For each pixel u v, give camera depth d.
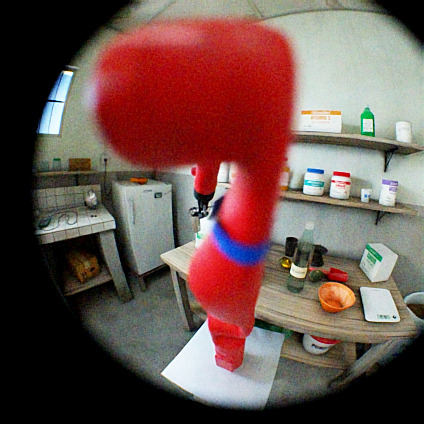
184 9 0.716
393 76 0.580
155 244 1.218
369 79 0.669
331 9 0.636
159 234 1.261
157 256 1.235
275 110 0.054
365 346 0.497
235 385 0.210
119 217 1.088
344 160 0.820
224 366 0.263
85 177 0.910
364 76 0.681
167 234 1.350
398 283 0.647
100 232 0.747
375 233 0.749
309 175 0.765
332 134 0.658
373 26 0.533
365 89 0.696
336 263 0.785
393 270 0.676
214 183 0.458
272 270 0.737
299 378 0.463
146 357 0.459
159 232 1.261
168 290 1.203
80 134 0.792
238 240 0.101
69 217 0.621
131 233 0.992
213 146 0.061
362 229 0.789
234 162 0.078
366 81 0.682
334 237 0.873
